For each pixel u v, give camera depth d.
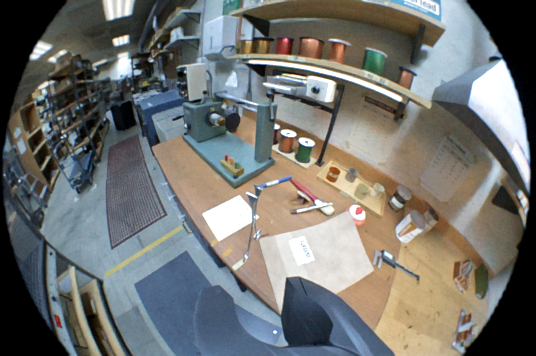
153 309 0.646
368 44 0.387
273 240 0.395
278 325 0.737
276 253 0.367
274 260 0.351
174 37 1.069
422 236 0.396
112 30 1.120
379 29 0.312
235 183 0.520
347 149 0.703
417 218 0.357
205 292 0.082
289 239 0.401
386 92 0.316
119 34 1.525
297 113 0.816
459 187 0.301
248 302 0.860
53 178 1.010
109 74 3.949
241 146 0.689
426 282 0.245
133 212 1.249
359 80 0.356
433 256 0.314
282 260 0.353
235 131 0.877
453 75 0.176
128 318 0.494
